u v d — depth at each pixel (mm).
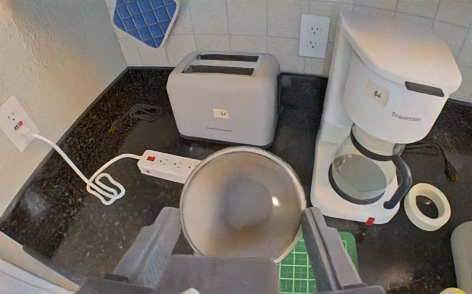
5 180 415
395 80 247
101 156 641
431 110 262
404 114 275
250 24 590
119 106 762
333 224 458
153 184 564
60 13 487
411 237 410
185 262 62
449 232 399
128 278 93
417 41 301
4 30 361
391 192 447
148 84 807
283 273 401
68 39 532
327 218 469
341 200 450
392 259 388
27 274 445
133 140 675
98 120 675
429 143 573
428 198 463
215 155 180
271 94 498
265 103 504
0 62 370
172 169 548
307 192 516
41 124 500
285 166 173
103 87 698
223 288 53
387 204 382
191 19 618
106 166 609
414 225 427
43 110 500
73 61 565
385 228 434
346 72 419
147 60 755
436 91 224
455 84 224
